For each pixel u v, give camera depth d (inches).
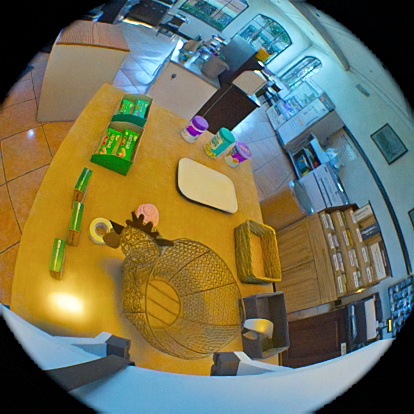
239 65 63.90
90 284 13.98
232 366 2.84
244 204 31.95
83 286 13.51
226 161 34.42
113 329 13.28
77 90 47.60
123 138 20.99
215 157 32.36
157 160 24.85
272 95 227.70
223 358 3.01
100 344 2.50
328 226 68.98
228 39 210.08
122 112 23.88
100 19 98.10
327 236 68.16
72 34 32.03
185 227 22.90
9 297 25.93
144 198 21.24
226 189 30.47
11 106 40.20
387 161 108.06
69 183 16.35
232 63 69.78
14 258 31.09
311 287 66.21
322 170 134.77
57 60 32.91
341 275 58.88
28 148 43.05
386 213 104.42
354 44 85.45
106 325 13.11
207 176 29.14
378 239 60.88
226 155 34.53
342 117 152.31
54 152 49.32
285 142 173.62
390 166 105.99
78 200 14.48
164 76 62.63
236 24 187.86
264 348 21.04
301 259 74.18
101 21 100.40
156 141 26.28
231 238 26.65
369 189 120.91
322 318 55.33
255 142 143.26
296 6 97.00
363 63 100.91
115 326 13.53
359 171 131.31
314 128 155.35
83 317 12.24
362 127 132.20
